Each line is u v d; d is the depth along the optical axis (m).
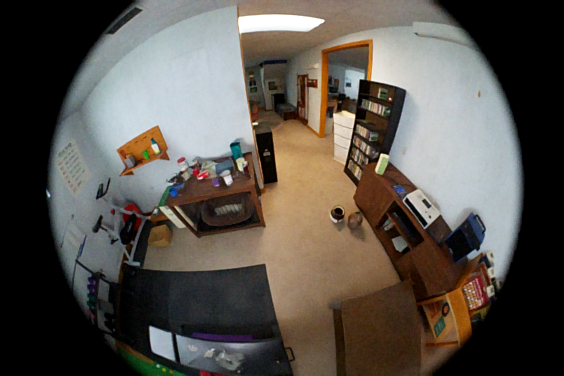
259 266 1.243
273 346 0.452
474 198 0.396
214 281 1.097
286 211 1.753
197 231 1.461
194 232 1.373
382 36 0.713
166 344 0.282
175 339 0.361
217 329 0.727
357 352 0.348
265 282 1.120
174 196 1.052
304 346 0.645
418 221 0.788
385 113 1.163
